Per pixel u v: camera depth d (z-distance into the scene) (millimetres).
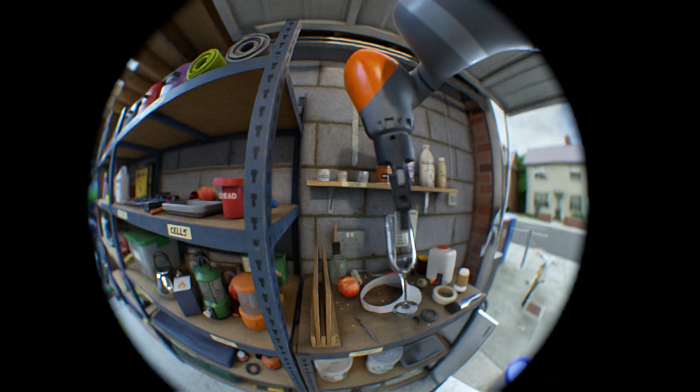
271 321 231
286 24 183
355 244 680
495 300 896
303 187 667
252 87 289
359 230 690
